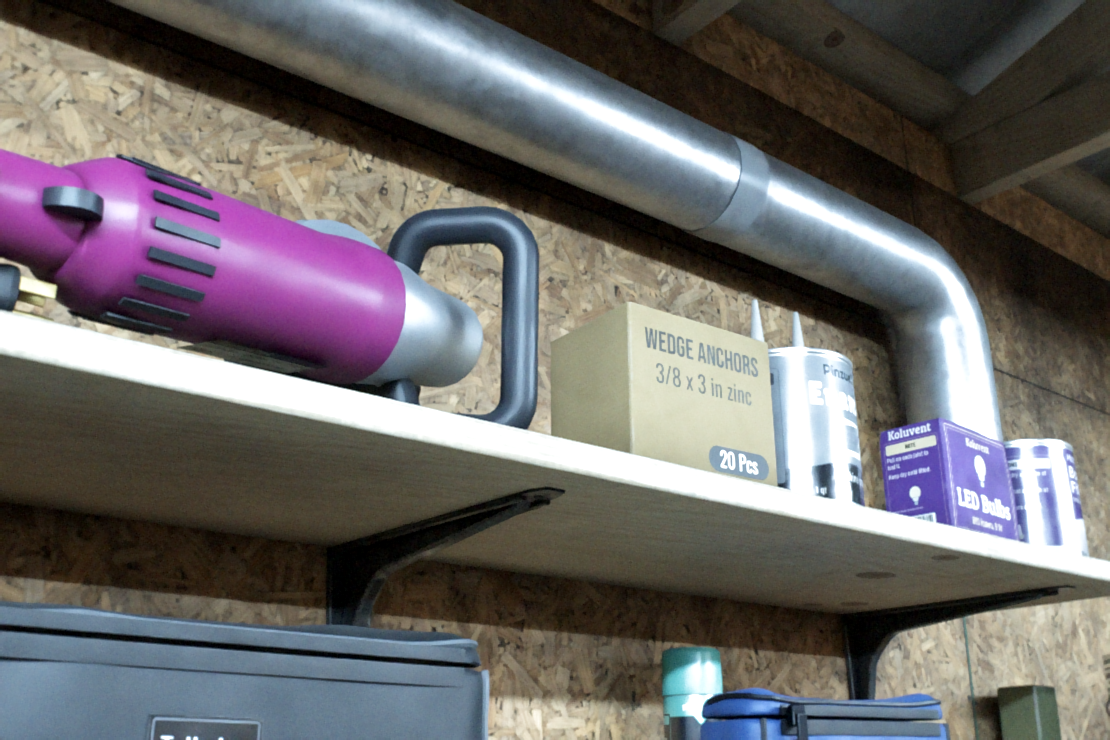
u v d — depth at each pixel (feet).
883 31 5.031
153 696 1.495
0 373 1.518
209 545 2.512
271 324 1.790
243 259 1.704
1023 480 3.424
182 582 2.450
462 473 2.025
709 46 4.298
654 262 3.745
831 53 4.907
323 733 1.648
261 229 1.756
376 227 3.053
